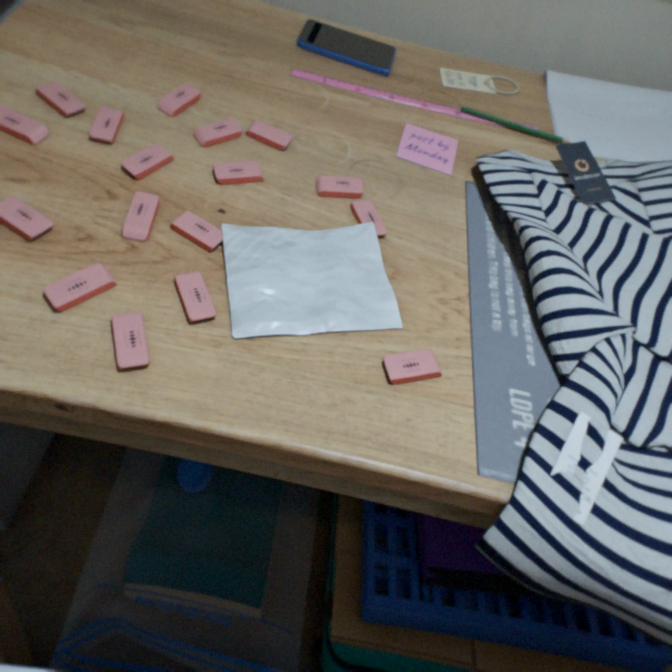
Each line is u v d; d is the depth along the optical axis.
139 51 0.830
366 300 0.615
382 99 0.873
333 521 1.231
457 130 0.857
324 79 0.874
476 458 0.529
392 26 1.027
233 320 0.570
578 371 0.552
